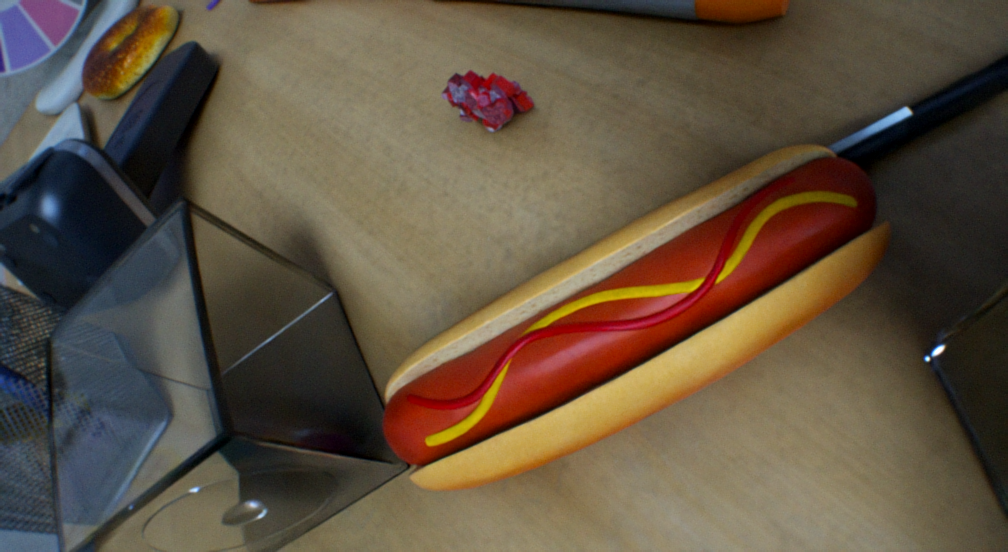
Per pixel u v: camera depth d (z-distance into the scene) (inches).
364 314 7.96
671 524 5.42
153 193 11.82
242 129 11.15
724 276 4.93
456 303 7.43
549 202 7.46
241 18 13.45
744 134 6.72
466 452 5.33
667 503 5.52
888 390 5.03
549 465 6.16
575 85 8.05
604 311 5.26
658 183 6.94
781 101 6.68
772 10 6.62
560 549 5.75
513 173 7.87
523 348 5.45
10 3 14.52
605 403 5.03
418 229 8.15
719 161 6.73
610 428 5.17
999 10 5.82
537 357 5.37
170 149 10.93
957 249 5.19
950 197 5.40
